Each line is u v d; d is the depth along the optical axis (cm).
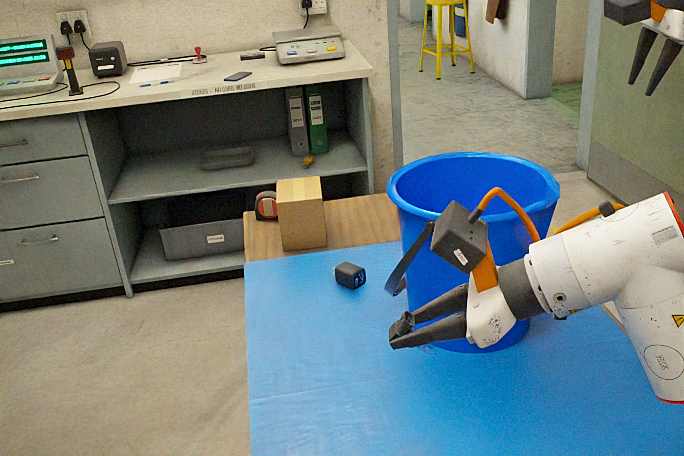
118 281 292.6
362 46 323.4
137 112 318.2
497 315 64.4
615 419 94.2
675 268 58.9
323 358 112.0
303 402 102.6
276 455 93.3
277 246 149.6
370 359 110.8
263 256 146.0
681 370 60.2
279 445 94.9
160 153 325.7
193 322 276.3
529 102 509.3
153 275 298.2
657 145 303.5
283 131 333.8
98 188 272.4
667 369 61.0
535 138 438.3
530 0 481.7
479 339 64.2
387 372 107.5
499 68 563.1
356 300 127.1
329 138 325.6
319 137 304.8
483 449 91.2
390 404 100.7
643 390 98.9
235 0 304.9
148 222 344.2
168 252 306.6
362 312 123.3
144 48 308.1
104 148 283.9
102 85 274.2
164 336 268.8
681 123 284.3
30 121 256.2
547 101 508.1
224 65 289.2
